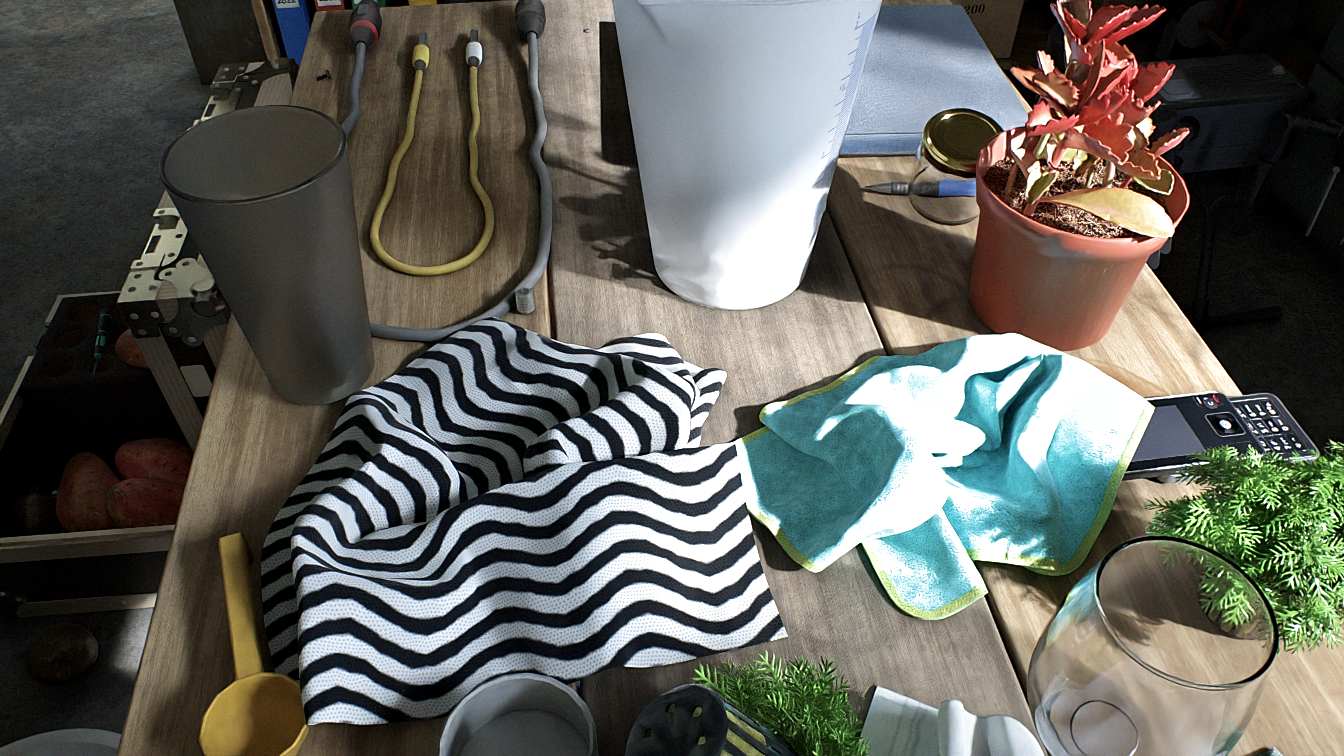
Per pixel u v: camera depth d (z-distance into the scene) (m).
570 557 0.472
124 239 1.935
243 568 0.475
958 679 0.458
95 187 2.060
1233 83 1.612
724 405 0.579
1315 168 1.843
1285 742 0.437
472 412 0.567
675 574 0.483
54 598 1.316
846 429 0.525
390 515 0.511
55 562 1.265
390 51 0.880
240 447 0.552
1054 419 0.535
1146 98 0.543
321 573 0.447
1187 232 1.988
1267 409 0.569
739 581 0.491
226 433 0.560
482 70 0.856
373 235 0.680
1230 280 1.882
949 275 0.666
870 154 0.760
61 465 1.508
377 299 0.642
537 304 0.640
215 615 0.477
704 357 0.607
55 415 1.458
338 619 0.441
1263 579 0.446
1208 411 0.558
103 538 1.246
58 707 1.249
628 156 0.763
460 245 0.683
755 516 0.518
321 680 0.425
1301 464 0.449
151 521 1.263
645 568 0.480
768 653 0.467
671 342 0.616
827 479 0.533
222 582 0.490
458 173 0.745
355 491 0.492
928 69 0.829
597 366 0.567
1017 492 0.519
